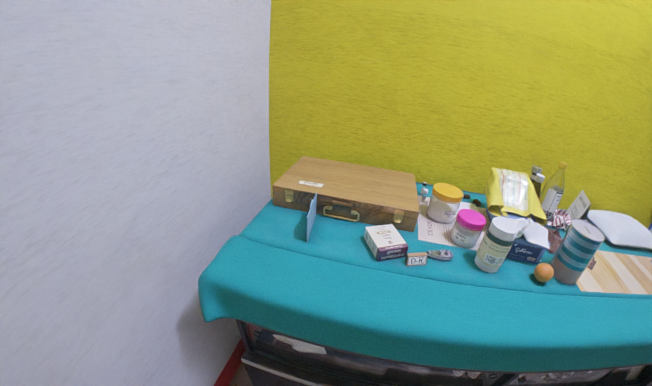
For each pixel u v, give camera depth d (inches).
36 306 9.54
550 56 26.11
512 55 27.89
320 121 39.34
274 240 24.30
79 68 11.25
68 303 12.04
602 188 30.65
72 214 12.61
